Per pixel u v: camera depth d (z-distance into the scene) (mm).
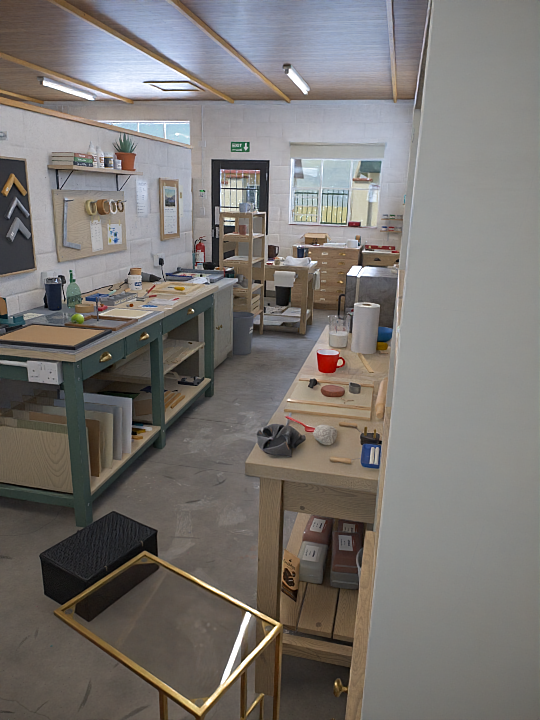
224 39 4876
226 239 5659
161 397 3425
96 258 3905
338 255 7683
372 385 2159
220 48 5184
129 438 3081
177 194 5168
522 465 457
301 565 1973
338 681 1121
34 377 2463
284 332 6586
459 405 454
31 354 2425
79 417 2513
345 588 1955
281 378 4934
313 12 4084
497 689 523
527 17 370
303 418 1860
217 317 4923
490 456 461
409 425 469
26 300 3198
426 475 478
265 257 6531
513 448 454
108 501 2906
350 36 4667
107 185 3961
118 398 3061
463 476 471
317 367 2424
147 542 2298
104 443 2906
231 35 4746
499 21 374
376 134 7786
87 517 2667
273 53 5308
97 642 1169
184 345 4198
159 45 5144
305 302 6411
